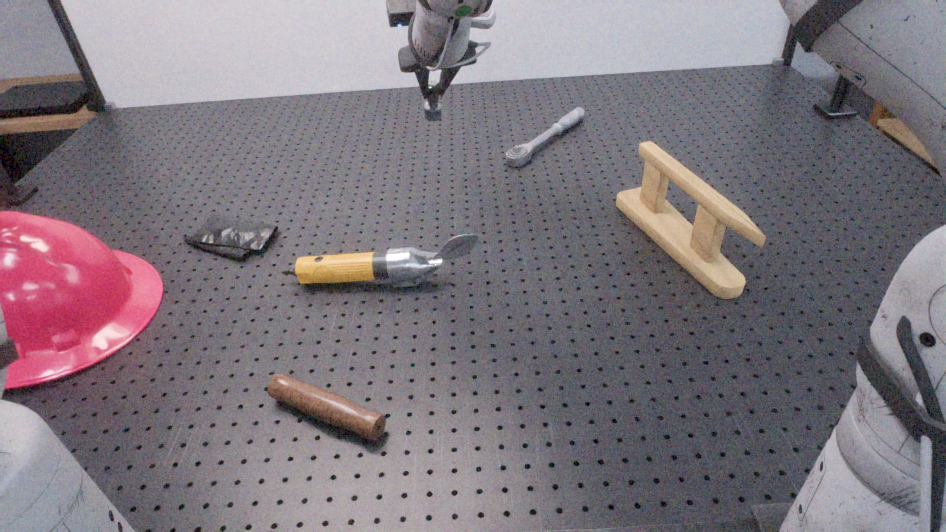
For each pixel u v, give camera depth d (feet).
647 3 4.438
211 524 1.865
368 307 2.657
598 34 4.572
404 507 1.875
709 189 2.572
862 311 2.450
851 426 1.207
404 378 2.308
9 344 1.061
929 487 0.984
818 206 3.087
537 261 2.853
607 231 3.018
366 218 3.251
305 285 2.811
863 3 0.962
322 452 2.058
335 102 4.630
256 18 4.428
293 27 4.477
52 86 5.545
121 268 2.695
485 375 2.296
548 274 2.769
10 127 5.127
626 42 4.616
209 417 2.209
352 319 2.599
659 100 4.295
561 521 1.807
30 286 2.327
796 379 2.188
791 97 4.211
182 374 2.394
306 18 4.439
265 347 2.491
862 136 3.680
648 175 2.953
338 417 2.068
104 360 2.484
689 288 2.631
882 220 2.955
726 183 3.323
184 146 4.150
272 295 2.765
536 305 2.601
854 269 2.667
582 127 4.007
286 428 2.149
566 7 4.441
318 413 2.099
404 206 3.328
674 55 4.689
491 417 2.135
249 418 2.195
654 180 2.909
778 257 2.768
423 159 3.769
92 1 4.314
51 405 2.300
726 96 4.286
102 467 2.058
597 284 2.690
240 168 3.824
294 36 4.519
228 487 1.968
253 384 2.329
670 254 2.811
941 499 0.997
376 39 4.551
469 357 2.377
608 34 4.574
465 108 4.381
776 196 3.187
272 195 3.517
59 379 2.410
